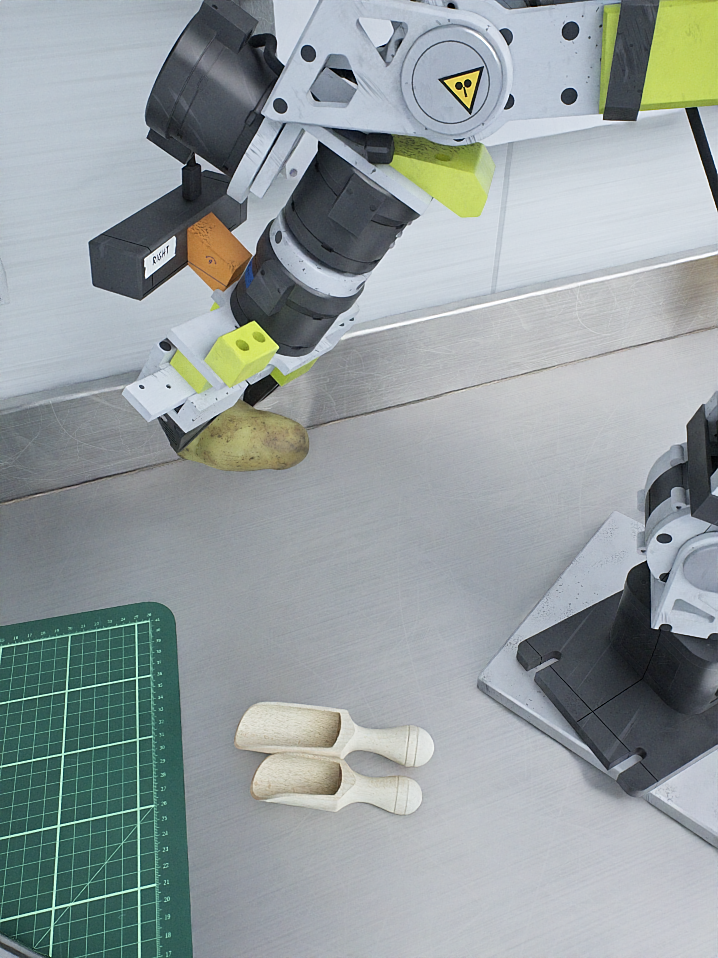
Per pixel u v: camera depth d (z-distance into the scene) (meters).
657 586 0.561
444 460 0.798
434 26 0.332
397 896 0.519
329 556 0.713
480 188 0.395
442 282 0.814
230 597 0.683
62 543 0.725
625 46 0.322
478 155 0.406
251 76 0.387
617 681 0.596
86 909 0.513
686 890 0.522
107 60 0.586
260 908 0.515
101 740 0.591
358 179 0.389
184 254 0.466
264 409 0.795
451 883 0.525
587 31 0.328
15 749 0.587
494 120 0.352
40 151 0.608
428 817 0.554
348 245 0.419
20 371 0.716
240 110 0.388
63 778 0.571
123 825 0.548
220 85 0.384
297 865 0.533
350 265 0.429
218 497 0.764
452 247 0.791
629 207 0.836
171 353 0.449
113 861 0.533
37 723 0.601
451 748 0.588
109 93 0.599
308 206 0.415
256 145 0.387
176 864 0.531
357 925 0.508
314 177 0.410
